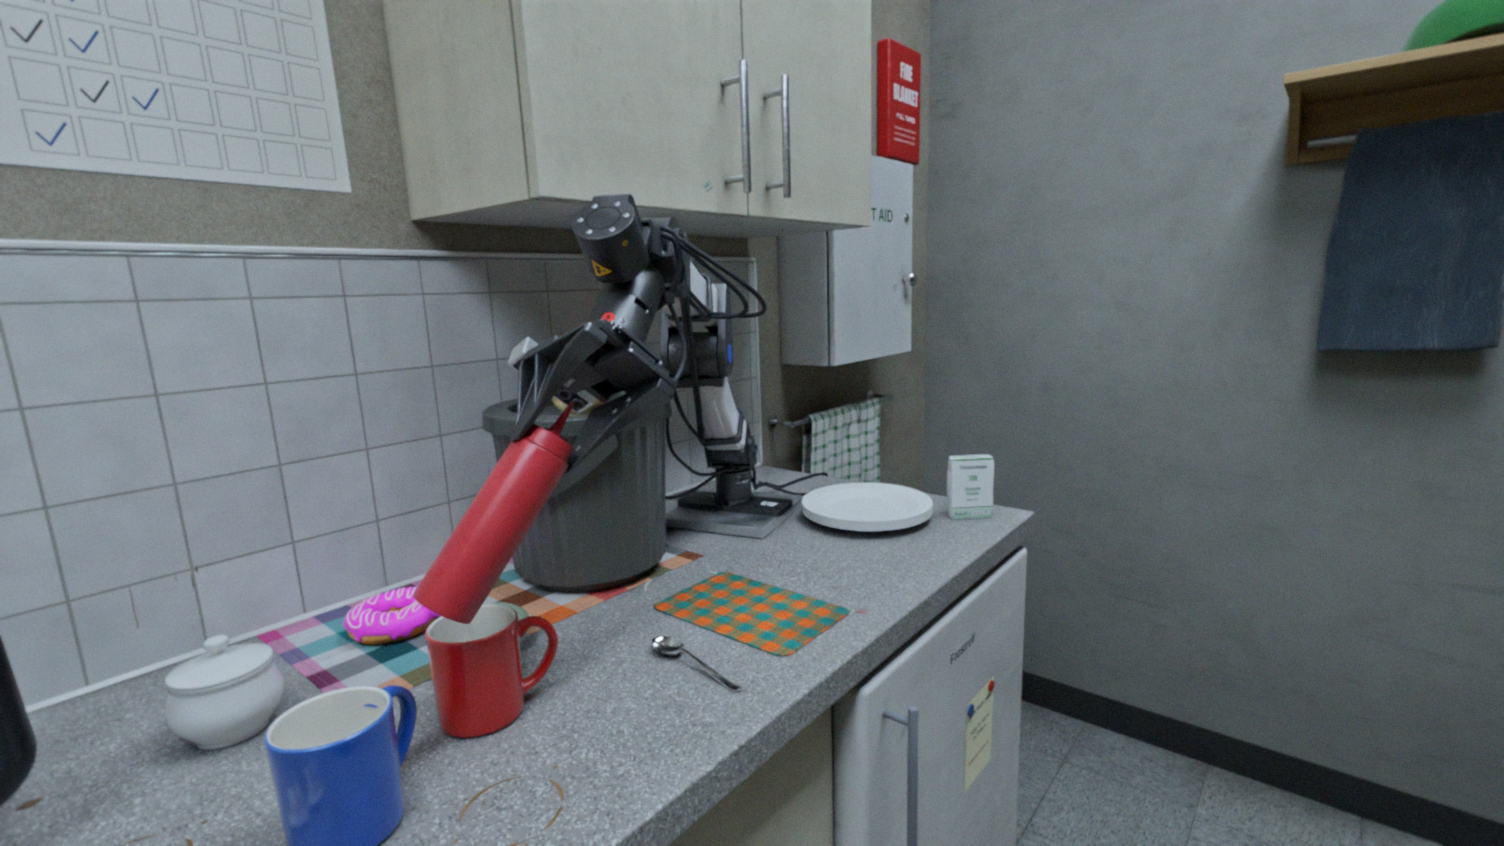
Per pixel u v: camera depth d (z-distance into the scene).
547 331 1.130
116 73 0.724
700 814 0.585
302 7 0.841
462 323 1.020
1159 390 1.814
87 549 0.735
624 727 0.648
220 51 0.786
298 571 0.887
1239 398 1.709
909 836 0.831
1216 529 1.787
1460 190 1.356
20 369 0.686
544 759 0.608
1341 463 1.610
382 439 0.949
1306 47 1.529
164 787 0.594
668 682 0.720
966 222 2.055
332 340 0.891
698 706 0.676
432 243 0.985
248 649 0.668
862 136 1.260
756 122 1.036
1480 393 1.453
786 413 1.669
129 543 0.760
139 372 0.753
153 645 0.784
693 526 1.168
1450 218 1.362
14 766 0.504
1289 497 1.681
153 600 0.780
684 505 1.240
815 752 0.797
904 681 0.868
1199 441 1.777
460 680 0.625
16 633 0.702
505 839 0.521
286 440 0.863
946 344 2.158
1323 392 1.608
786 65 1.076
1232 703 1.834
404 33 0.885
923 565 0.995
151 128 0.748
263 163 0.825
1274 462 1.687
